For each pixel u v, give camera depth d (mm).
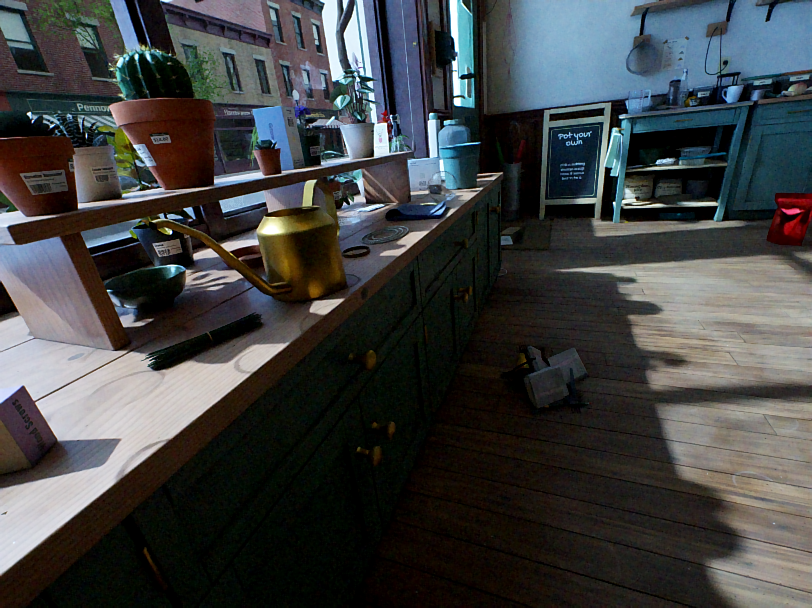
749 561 699
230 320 496
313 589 526
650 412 1074
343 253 724
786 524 754
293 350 426
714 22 2709
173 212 770
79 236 404
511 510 839
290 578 475
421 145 1973
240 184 591
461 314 1249
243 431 376
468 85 2816
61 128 485
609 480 884
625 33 2901
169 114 520
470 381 1289
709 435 977
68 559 233
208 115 565
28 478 269
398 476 792
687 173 3117
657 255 2256
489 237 1677
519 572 720
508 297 1902
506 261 2424
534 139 3400
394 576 735
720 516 781
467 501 870
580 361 1252
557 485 885
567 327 1566
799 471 859
